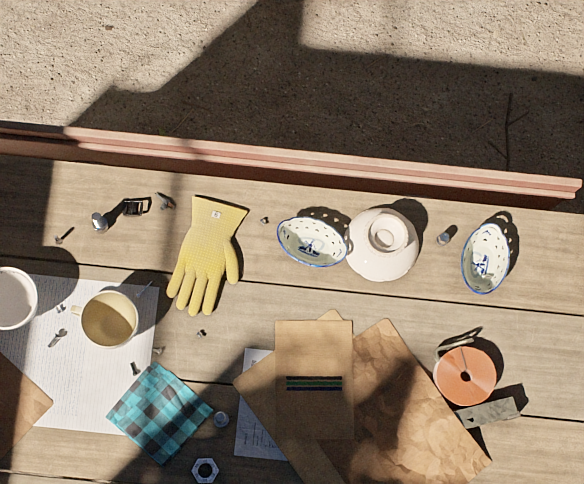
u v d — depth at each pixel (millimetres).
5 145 2005
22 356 1797
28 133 1901
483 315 1820
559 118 2644
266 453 1773
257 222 1844
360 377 1795
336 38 2674
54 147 1940
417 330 1814
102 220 1791
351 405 1785
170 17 2679
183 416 1778
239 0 2689
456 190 1992
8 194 1847
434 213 1851
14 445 1771
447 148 2626
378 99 2646
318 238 1836
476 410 1750
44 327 1806
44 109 2632
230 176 2065
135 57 2659
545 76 2664
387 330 1811
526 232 1847
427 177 1915
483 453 1767
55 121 2627
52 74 2648
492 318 1820
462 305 1823
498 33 2682
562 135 2636
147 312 1813
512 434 1785
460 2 2696
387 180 1929
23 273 1738
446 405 1748
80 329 1806
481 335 1814
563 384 1801
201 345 1805
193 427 1770
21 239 1833
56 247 1832
